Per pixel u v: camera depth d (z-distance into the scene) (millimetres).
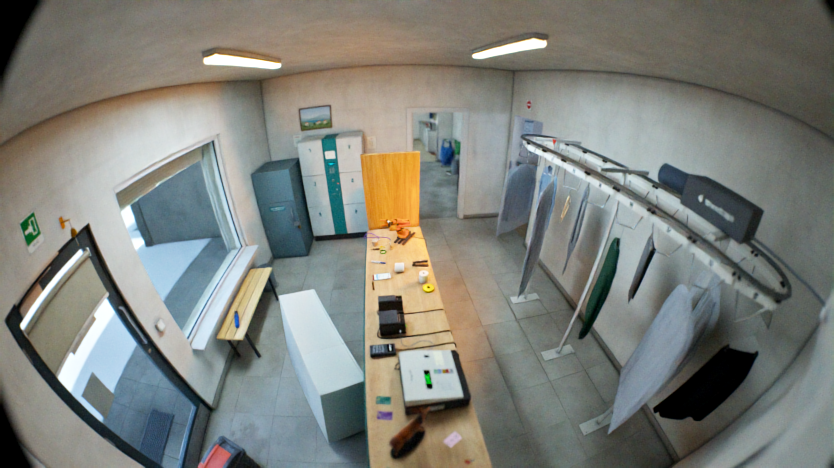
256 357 2534
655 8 480
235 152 2949
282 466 1594
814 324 437
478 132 4627
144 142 1318
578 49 1493
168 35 538
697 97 1287
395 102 4135
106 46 296
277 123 3900
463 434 1249
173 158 1778
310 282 3705
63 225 573
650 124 1845
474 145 4740
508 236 4880
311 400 1906
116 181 1057
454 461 1116
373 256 2680
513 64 3175
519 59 2589
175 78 1310
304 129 4051
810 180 492
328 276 3838
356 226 4633
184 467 1148
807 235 557
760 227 950
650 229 2036
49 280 444
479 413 2176
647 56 1101
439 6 948
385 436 1230
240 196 3127
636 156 2093
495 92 4296
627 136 2156
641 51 1046
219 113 2458
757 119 823
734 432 686
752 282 632
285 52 1691
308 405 2153
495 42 1750
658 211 1182
